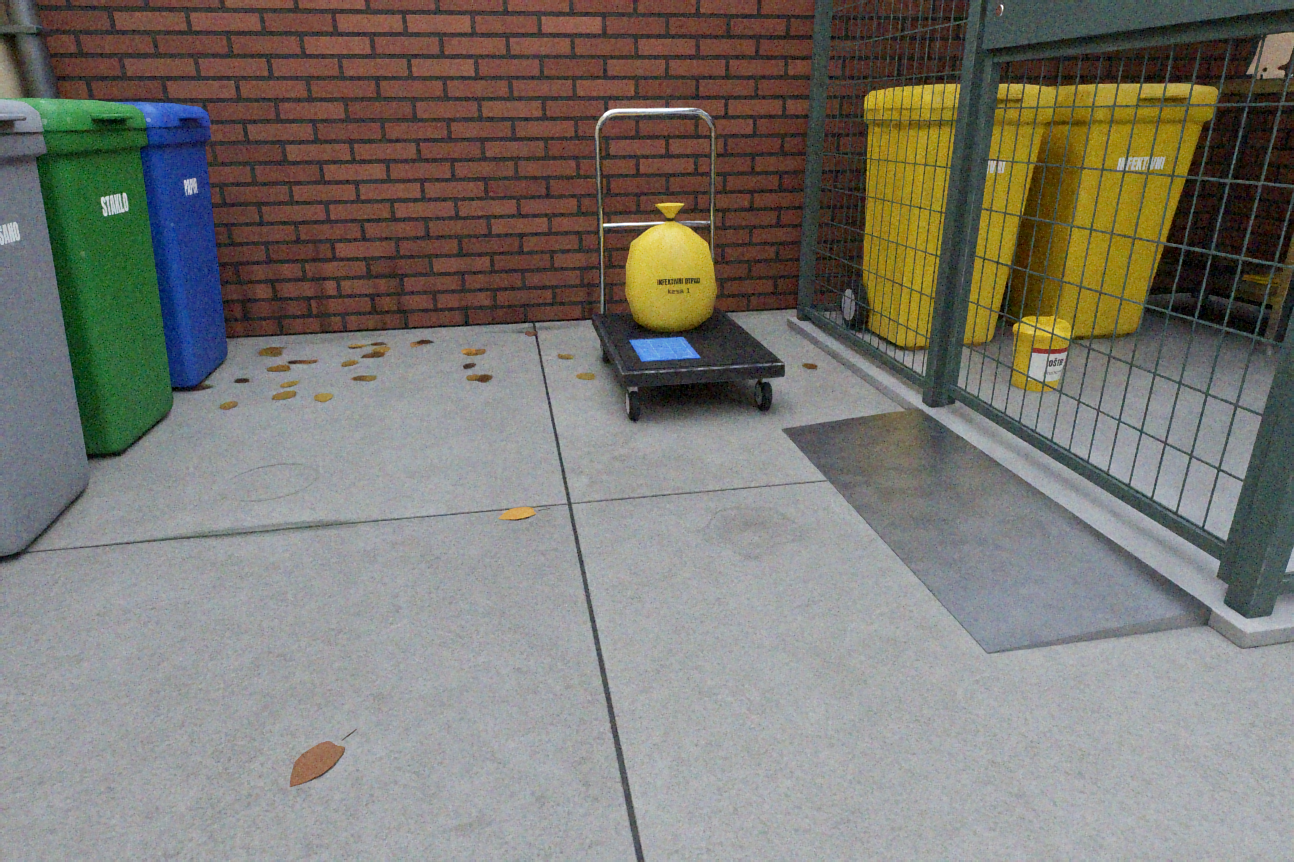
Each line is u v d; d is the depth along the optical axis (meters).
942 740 1.152
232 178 3.082
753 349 2.451
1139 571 1.508
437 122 3.142
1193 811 1.032
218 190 3.088
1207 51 3.257
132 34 2.861
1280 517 1.290
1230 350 2.875
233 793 1.073
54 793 1.075
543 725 1.187
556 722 1.193
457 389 2.649
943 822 1.019
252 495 1.918
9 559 1.649
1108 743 1.144
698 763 1.115
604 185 3.341
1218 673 1.284
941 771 1.098
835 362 2.899
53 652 1.360
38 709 1.229
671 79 3.241
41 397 1.716
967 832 1.005
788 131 3.399
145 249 2.244
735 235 3.517
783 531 1.731
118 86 2.909
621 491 1.922
